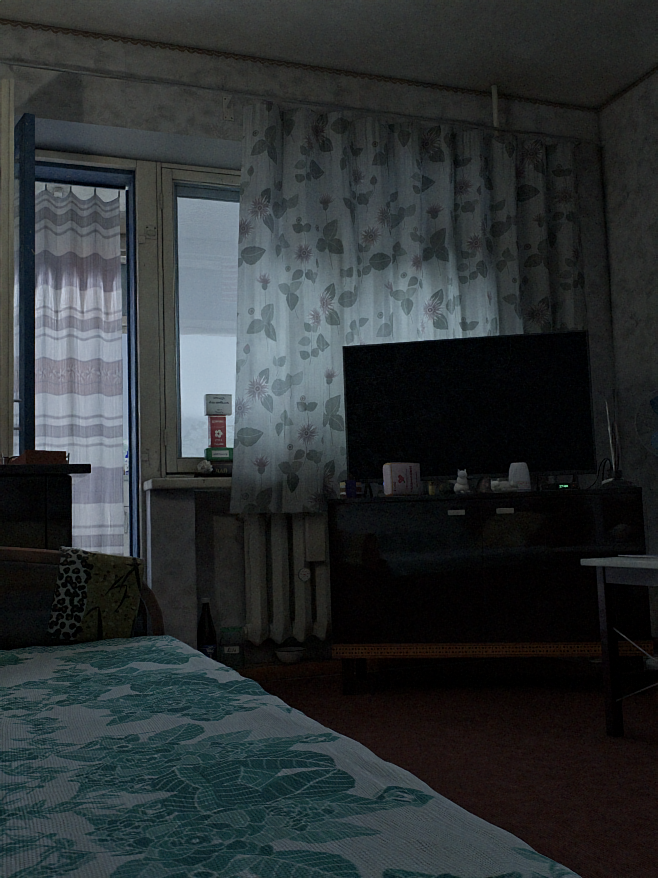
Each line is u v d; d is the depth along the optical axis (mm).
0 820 618
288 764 721
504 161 4164
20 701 1058
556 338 3487
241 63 3955
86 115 3696
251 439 3664
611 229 4493
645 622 3091
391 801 613
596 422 4391
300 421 3730
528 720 2760
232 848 543
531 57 4067
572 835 1746
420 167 4018
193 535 3663
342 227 3837
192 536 3661
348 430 3598
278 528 3795
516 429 3482
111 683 1157
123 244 5661
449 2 3615
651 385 4212
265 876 496
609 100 4510
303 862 514
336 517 3314
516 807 1928
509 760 2308
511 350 3514
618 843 1695
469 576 3209
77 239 3999
